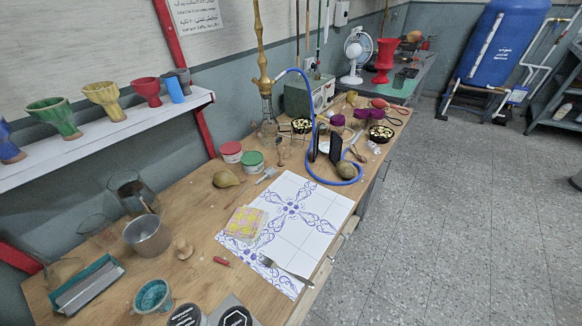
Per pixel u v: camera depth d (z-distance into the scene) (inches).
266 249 27.26
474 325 46.29
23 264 24.35
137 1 24.86
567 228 63.39
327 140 45.59
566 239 60.78
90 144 21.38
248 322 18.96
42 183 23.88
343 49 72.35
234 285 24.15
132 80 27.22
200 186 36.06
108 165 28.46
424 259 57.35
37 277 25.30
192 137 37.29
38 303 23.21
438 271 54.93
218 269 25.54
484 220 66.08
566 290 51.01
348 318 47.74
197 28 31.29
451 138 99.91
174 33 28.34
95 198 28.62
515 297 50.13
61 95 22.62
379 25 91.92
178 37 29.76
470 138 99.58
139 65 27.25
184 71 29.30
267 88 37.11
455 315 47.73
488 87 97.77
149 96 25.81
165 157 34.57
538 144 94.93
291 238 28.35
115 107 23.61
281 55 48.28
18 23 18.90
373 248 60.00
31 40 19.79
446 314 47.90
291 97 49.51
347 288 52.38
